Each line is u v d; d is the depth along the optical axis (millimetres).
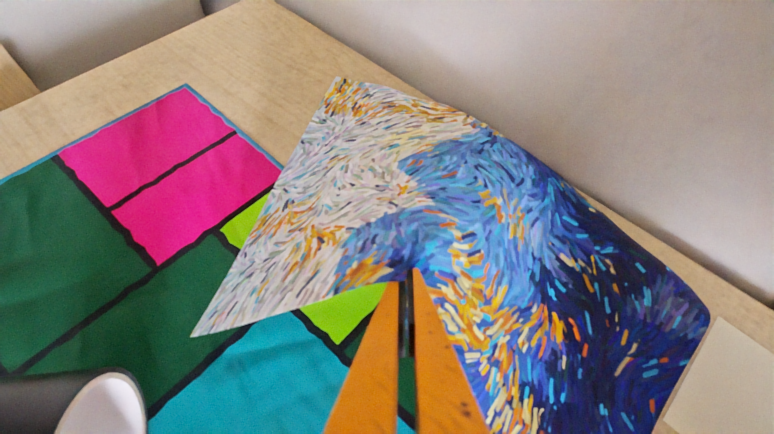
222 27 346
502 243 181
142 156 266
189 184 256
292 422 187
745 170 214
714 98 203
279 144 279
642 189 261
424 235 156
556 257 206
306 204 220
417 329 103
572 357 196
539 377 186
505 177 203
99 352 199
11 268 220
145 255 228
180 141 274
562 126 272
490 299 174
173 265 226
